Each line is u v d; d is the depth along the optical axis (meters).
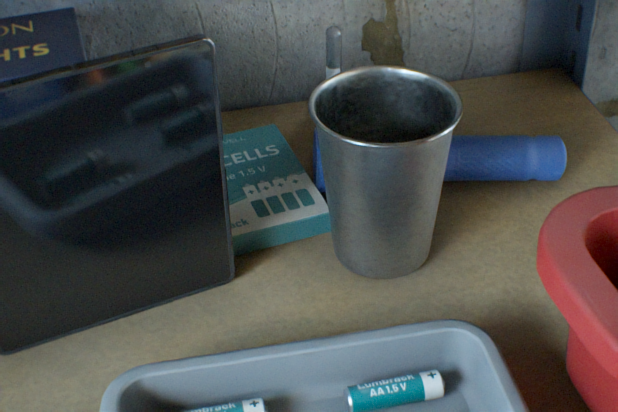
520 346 0.528
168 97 0.486
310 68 0.733
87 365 0.523
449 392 0.497
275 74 0.729
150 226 0.525
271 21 0.703
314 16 0.708
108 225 0.512
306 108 0.728
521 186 0.645
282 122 0.713
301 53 0.724
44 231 0.496
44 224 0.494
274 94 0.739
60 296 0.523
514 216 0.619
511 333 0.536
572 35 0.748
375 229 0.545
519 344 0.529
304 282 0.573
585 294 0.427
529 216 0.619
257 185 0.624
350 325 0.544
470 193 0.640
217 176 0.526
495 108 0.723
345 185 0.533
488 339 0.490
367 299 0.560
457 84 0.752
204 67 0.486
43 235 0.497
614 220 0.480
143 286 0.545
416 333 0.495
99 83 0.464
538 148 0.631
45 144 0.469
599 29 0.771
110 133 0.482
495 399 0.471
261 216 0.598
